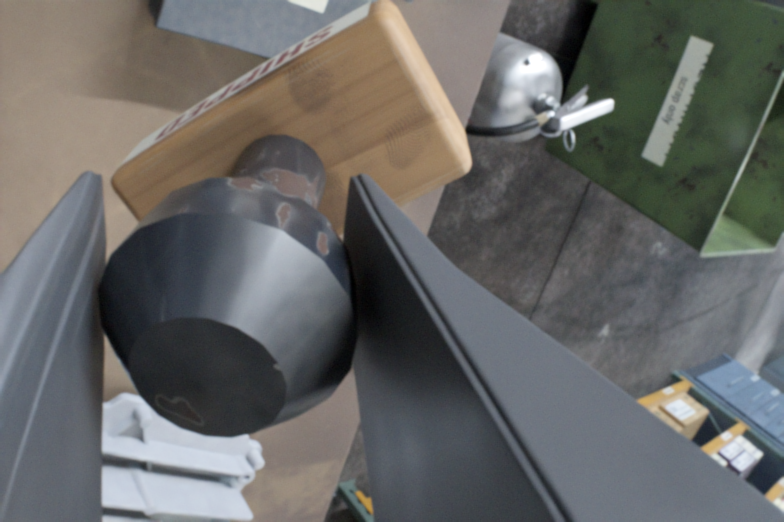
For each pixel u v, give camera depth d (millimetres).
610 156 1531
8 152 192
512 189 1859
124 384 269
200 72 221
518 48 1079
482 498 59
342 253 88
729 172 1291
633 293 2745
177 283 73
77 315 73
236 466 316
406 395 77
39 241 69
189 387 76
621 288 2642
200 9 192
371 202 91
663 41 1402
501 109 1079
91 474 77
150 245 75
